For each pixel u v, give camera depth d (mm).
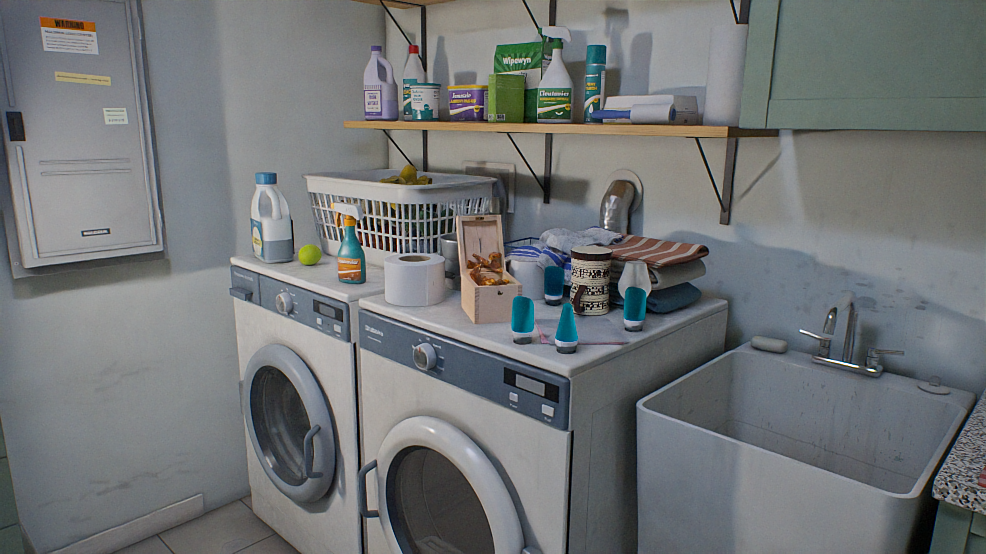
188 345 2276
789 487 1146
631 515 1518
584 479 1336
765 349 1678
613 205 1931
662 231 1925
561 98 1869
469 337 1410
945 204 1435
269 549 2226
